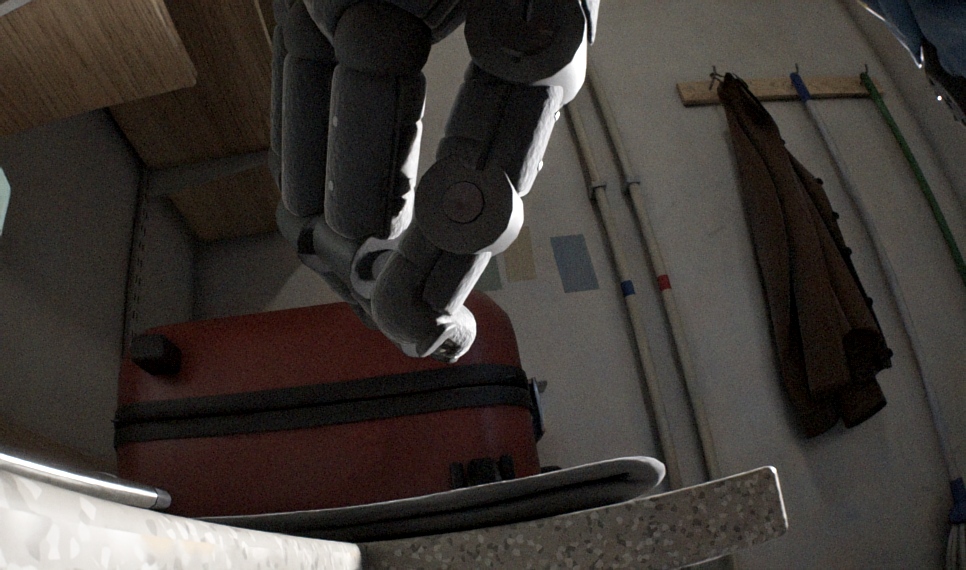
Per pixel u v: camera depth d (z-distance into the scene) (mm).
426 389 488
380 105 114
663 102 1410
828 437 1035
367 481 456
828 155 1335
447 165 113
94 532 51
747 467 1024
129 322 888
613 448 1057
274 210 1206
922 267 1188
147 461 464
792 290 1179
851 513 961
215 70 852
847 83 1422
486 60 110
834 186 1293
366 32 108
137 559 58
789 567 929
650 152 1343
